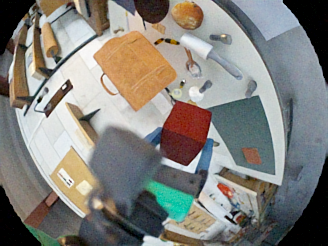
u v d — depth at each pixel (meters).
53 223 0.446
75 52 0.691
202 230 0.951
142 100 0.482
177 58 0.451
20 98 0.359
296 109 0.439
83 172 0.690
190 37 0.277
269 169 0.333
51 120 0.640
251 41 0.163
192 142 0.117
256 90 0.246
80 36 0.703
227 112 0.428
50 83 0.634
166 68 0.492
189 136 0.115
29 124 0.541
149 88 0.464
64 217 0.749
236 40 0.196
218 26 0.204
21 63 0.351
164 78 0.495
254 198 0.472
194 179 0.078
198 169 0.096
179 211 0.057
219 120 0.512
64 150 0.668
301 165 0.413
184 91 0.605
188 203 0.060
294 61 0.256
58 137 0.658
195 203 0.938
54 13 0.497
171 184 0.076
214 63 0.323
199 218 0.933
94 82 0.756
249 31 0.494
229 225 1.136
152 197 0.065
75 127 0.707
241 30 0.160
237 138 0.468
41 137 0.595
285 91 0.509
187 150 0.132
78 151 0.705
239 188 0.620
